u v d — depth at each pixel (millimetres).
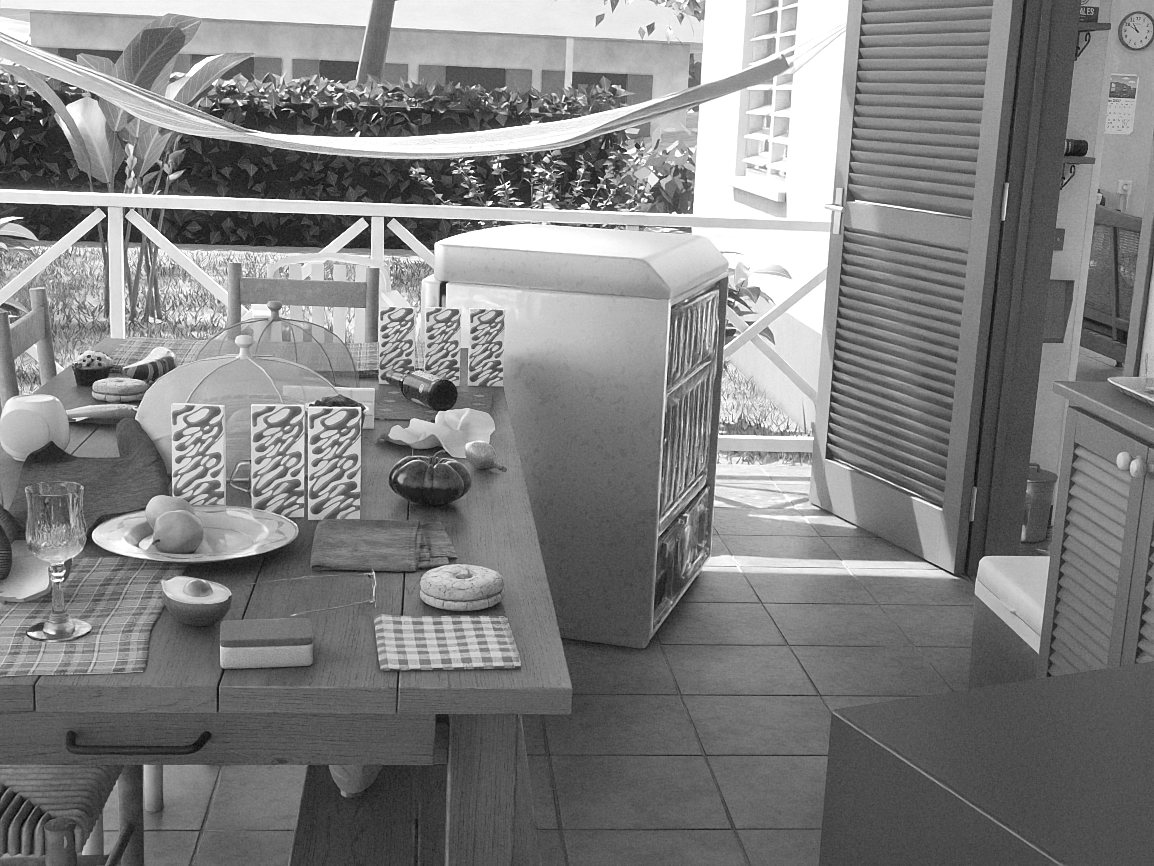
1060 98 4247
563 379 3699
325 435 2112
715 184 8724
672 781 3091
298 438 2120
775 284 7153
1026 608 3160
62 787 1953
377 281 3804
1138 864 1118
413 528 2067
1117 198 9518
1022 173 4285
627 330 3629
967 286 4403
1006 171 4304
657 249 3827
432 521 2155
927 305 4626
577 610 3811
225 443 2105
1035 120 4243
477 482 2379
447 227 13684
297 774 3048
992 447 4460
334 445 2116
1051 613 2844
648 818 2928
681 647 3846
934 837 1251
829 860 1396
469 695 1567
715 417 4378
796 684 3634
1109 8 4760
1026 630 3152
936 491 4592
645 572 3740
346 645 1667
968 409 4425
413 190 13675
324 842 1852
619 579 3763
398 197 13599
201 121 5099
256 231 13632
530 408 3738
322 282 3797
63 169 13364
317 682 1561
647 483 3692
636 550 3735
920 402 4648
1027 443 4467
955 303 4464
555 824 2887
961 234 4419
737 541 4788
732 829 2904
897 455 4791
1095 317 7414
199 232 13589
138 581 1843
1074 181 4873
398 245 13772
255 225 13544
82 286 9803
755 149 8106
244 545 1984
